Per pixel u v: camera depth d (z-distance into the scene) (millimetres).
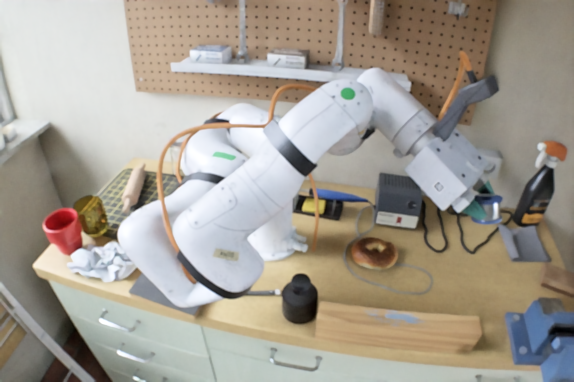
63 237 761
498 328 665
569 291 706
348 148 563
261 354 781
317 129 472
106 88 1078
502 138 892
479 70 792
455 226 929
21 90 1158
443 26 759
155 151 1174
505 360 604
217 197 501
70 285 784
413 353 637
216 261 497
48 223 787
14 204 1180
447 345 616
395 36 800
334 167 1063
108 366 1082
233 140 739
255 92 960
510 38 749
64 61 1052
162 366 954
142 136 1152
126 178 1092
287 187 505
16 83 1145
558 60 739
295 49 846
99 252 789
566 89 770
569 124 815
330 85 493
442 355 628
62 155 1287
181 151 702
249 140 700
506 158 919
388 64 842
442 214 970
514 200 982
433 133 519
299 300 669
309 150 476
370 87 542
